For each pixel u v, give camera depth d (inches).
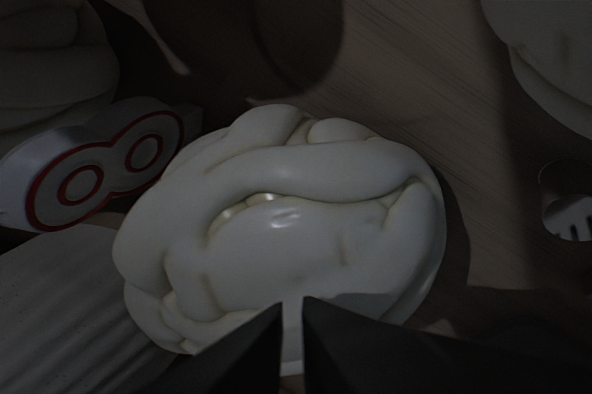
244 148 4.48
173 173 4.41
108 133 5.37
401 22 5.90
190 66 6.88
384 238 4.57
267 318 3.07
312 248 4.11
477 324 8.78
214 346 2.53
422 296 5.54
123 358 6.38
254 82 6.81
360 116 6.78
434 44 5.97
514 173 6.80
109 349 6.23
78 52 5.43
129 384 6.57
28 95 4.99
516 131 6.42
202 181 4.22
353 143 4.82
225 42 6.55
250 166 4.23
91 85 5.66
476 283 8.19
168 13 6.47
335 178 4.33
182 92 7.17
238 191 4.20
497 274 7.97
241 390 2.26
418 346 2.04
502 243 7.57
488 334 8.87
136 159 6.11
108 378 6.22
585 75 2.86
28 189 4.55
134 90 7.33
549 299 8.05
